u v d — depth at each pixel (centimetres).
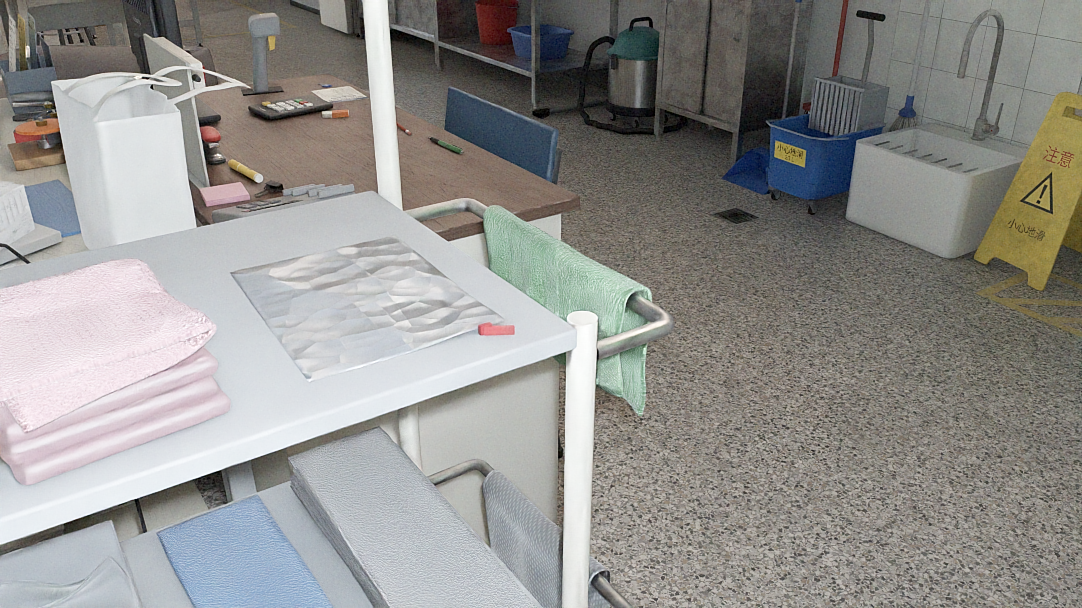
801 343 265.2
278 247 93.7
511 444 177.2
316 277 87.1
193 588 100.8
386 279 86.7
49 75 210.7
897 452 217.2
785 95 381.0
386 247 93.6
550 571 121.0
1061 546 187.2
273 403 67.4
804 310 284.1
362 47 658.2
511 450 177.9
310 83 239.6
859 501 200.9
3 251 132.1
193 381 64.2
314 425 66.2
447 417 164.9
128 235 115.4
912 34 362.2
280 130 199.7
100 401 59.7
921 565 182.6
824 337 268.4
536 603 99.8
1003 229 309.3
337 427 67.5
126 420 61.2
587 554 91.7
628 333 83.7
